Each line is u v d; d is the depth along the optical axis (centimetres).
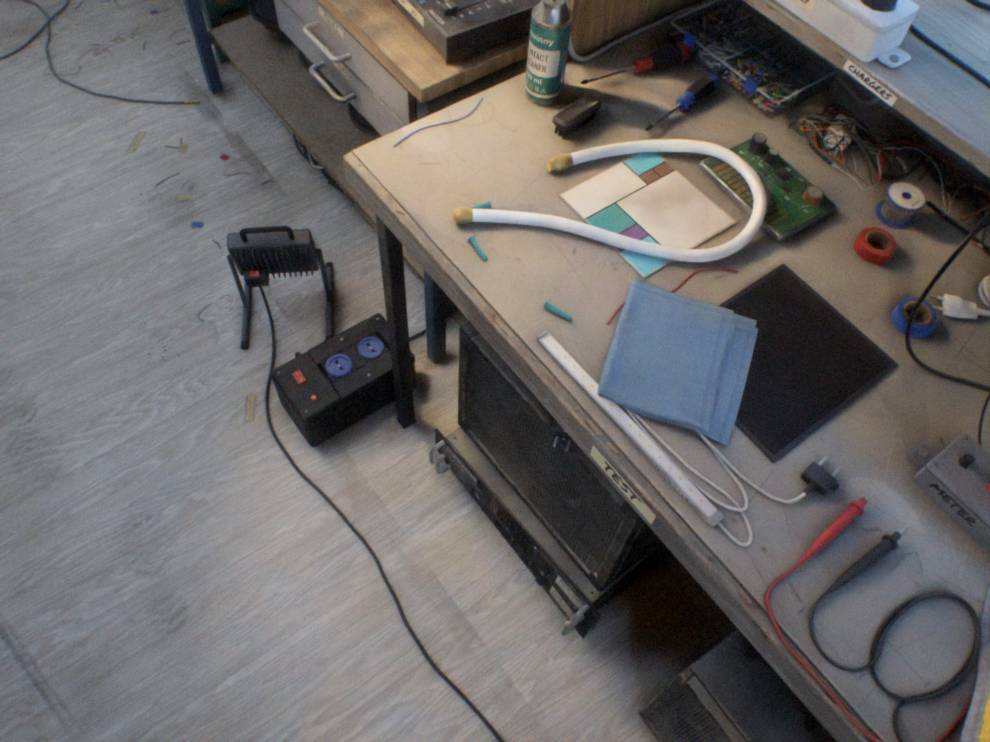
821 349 104.2
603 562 138.6
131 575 165.2
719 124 126.4
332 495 176.6
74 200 217.6
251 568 167.2
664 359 101.7
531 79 123.9
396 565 169.1
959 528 92.3
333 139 205.8
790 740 122.3
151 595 163.3
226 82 245.2
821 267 111.9
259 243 178.4
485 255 109.2
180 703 152.8
